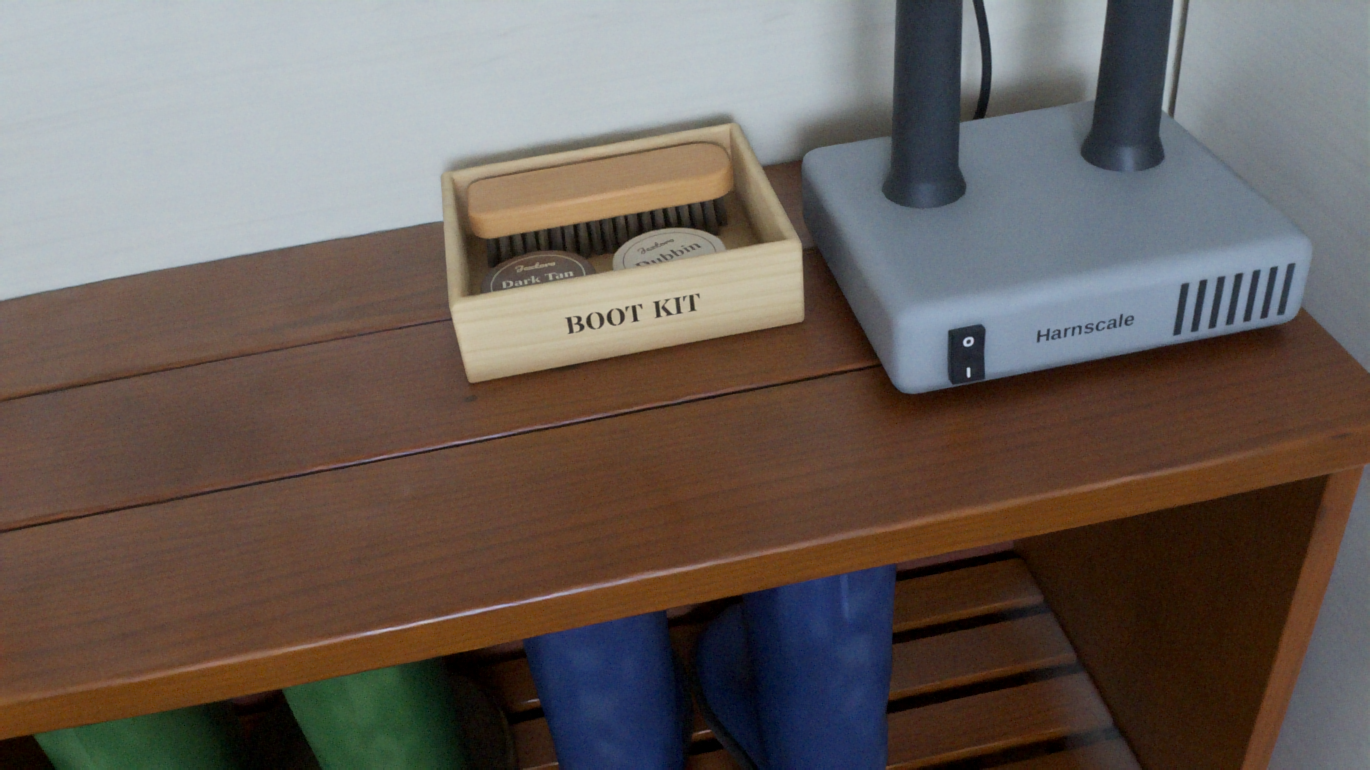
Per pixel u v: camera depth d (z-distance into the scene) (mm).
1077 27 880
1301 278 652
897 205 705
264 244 865
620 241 796
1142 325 650
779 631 708
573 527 610
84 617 593
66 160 805
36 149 796
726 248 791
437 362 735
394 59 806
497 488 639
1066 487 600
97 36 763
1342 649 820
